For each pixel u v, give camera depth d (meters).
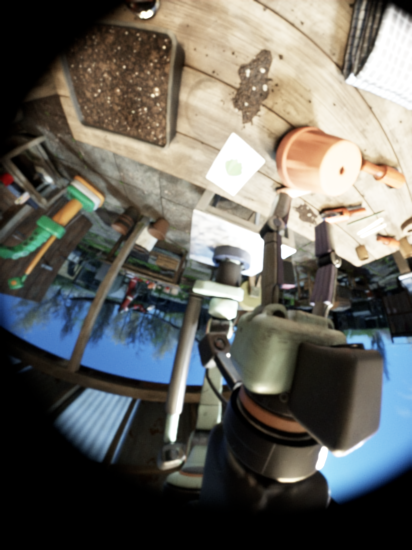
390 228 0.349
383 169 0.183
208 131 0.192
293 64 0.102
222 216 0.360
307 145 0.128
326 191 0.139
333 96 0.128
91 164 0.828
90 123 0.116
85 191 0.964
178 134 0.194
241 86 0.131
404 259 0.570
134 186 1.141
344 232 0.401
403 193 0.234
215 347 0.088
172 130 0.168
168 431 0.156
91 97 0.084
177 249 2.438
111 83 0.080
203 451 0.065
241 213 1.445
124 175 1.002
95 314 0.789
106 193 1.197
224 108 0.160
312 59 0.092
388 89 0.074
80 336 0.607
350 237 0.420
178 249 2.432
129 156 0.219
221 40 0.079
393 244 0.364
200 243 0.467
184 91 0.133
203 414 0.137
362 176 0.231
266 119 0.173
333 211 0.304
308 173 0.138
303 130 0.140
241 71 0.114
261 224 1.578
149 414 0.588
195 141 0.207
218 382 0.203
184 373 0.263
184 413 0.745
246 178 0.276
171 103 0.126
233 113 0.167
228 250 0.443
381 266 2.348
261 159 0.236
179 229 1.818
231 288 0.398
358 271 2.651
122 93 0.097
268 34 0.074
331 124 0.164
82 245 3.391
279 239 0.069
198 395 0.905
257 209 0.359
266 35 0.075
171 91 0.108
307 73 0.109
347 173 0.127
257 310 0.056
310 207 0.331
